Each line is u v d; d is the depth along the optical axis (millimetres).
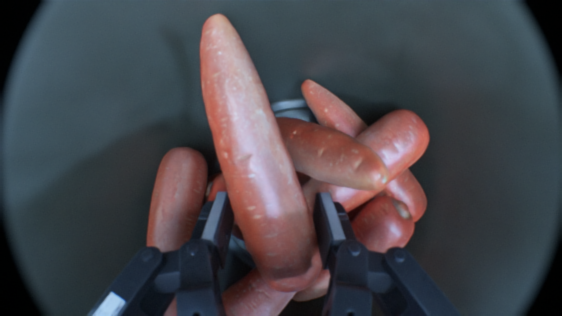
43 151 59
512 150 74
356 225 131
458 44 73
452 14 62
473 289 90
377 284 75
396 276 66
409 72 117
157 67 100
